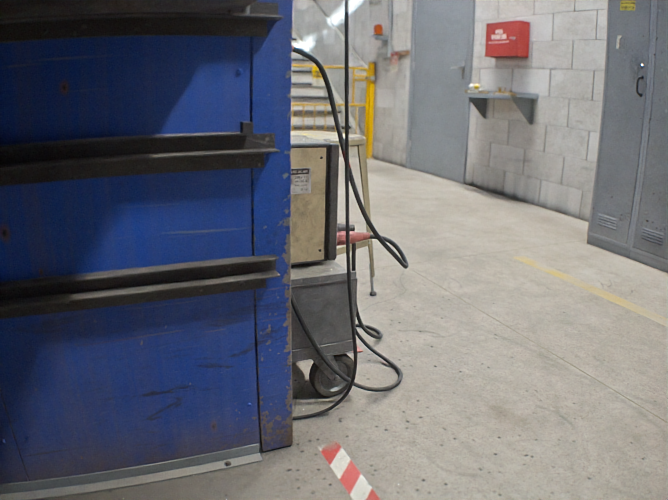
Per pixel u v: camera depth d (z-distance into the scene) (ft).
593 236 9.102
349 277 3.687
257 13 2.771
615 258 8.423
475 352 5.215
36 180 2.532
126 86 2.620
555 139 11.606
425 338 5.514
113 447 3.153
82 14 2.310
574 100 10.906
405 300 6.520
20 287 2.637
